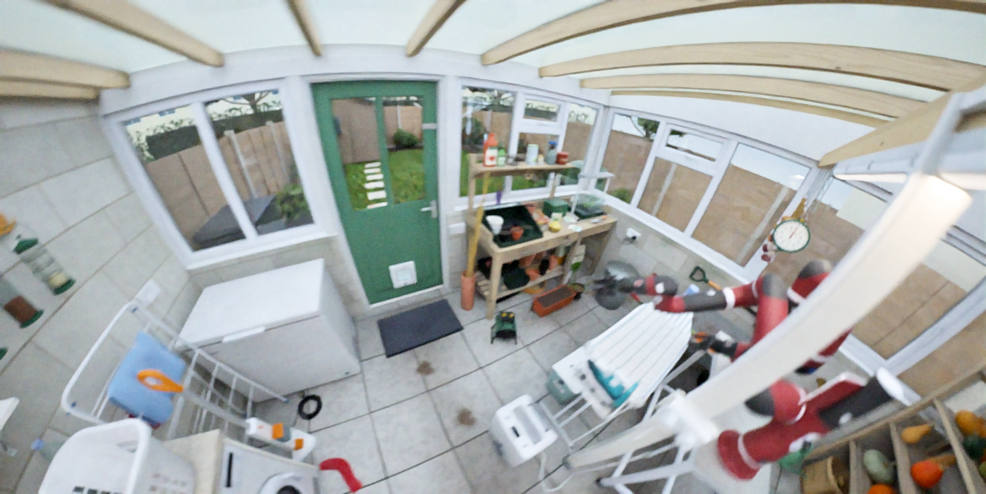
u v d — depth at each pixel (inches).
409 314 83.50
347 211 61.39
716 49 24.71
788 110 33.95
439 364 68.45
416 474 42.45
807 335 9.87
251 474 21.08
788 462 32.78
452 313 86.02
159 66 19.81
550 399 60.94
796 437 13.58
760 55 19.77
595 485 41.31
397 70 45.29
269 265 53.16
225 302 39.13
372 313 82.22
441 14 25.02
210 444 17.38
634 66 38.82
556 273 94.51
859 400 8.80
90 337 13.68
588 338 80.07
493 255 68.13
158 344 22.35
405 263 82.17
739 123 45.76
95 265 16.56
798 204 36.21
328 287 54.98
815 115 28.94
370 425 50.42
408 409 55.64
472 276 78.97
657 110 66.03
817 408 12.50
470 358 71.26
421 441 49.15
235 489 16.97
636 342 40.41
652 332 42.44
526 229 70.32
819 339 9.11
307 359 48.13
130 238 24.31
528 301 94.55
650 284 31.32
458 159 68.02
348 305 75.03
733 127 47.55
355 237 67.03
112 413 13.35
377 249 73.74
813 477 26.03
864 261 6.54
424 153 63.82
